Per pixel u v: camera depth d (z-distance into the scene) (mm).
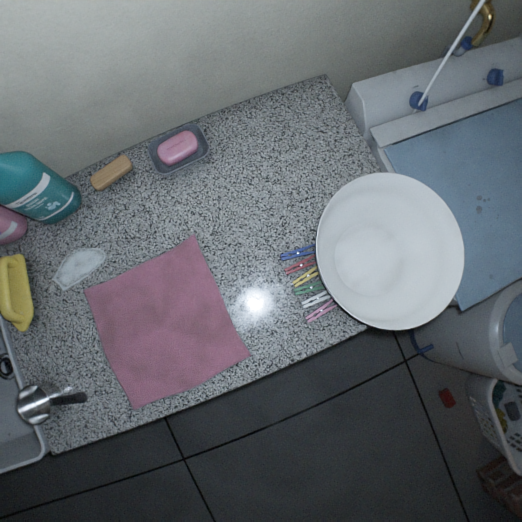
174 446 1380
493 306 905
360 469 1363
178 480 1354
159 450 1376
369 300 615
